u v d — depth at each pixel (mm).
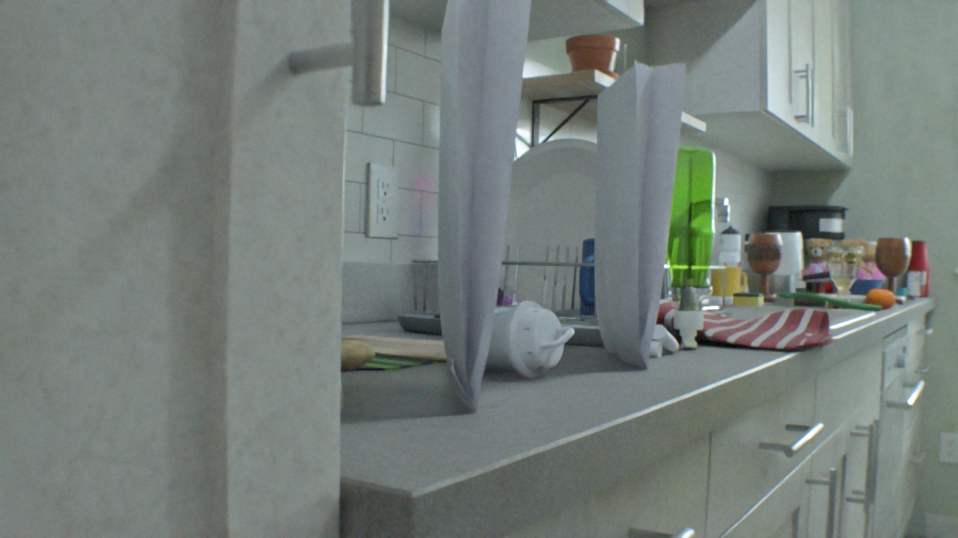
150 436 280
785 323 1035
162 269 284
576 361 810
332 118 343
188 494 294
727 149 2723
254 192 309
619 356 821
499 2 532
